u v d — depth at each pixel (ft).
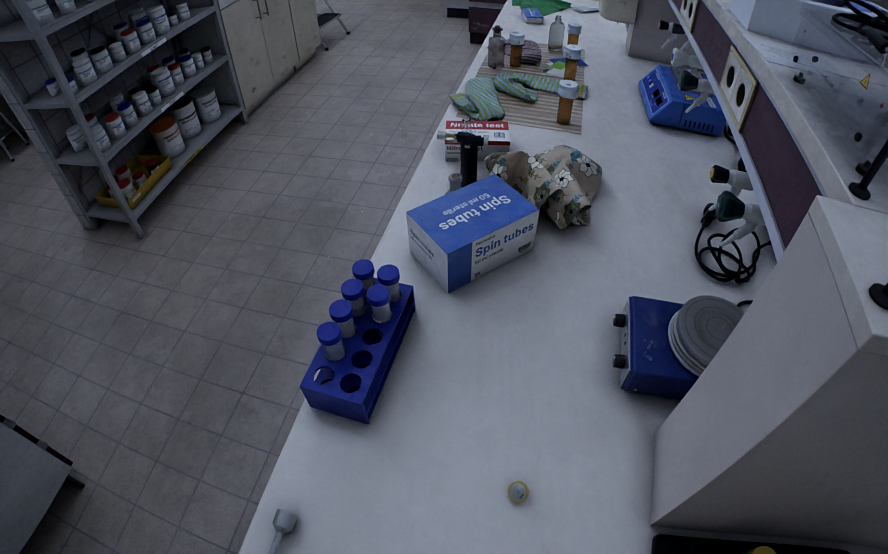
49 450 4.157
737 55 2.070
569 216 3.013
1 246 7.682
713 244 3.039
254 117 10.170
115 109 7.194
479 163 3.642
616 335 2.574
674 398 2.301
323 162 8.809
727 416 1.417
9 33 4.781
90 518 4.423
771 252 2.988
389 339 2.333
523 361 2.483
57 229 7.923
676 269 2.891
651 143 3.862
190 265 7.118
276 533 1.851
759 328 1.315
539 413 2.284
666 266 2.909
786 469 1.247
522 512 1.967
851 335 0.832
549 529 1.909
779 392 1.112
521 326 2.631
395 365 2.482
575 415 2.269
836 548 1.687
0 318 6.416
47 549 4.132
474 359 2.498
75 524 4.356
